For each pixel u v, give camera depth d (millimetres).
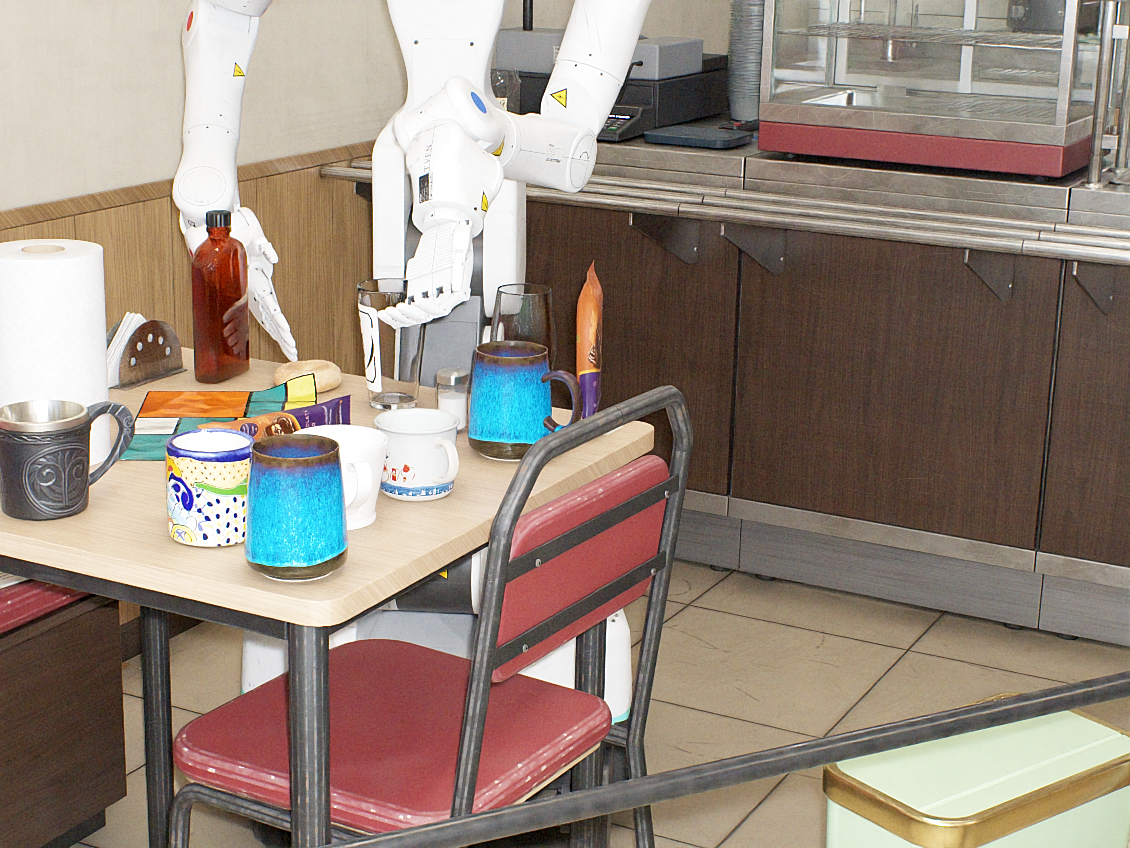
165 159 3407
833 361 3719
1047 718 2140
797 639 3677
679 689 3438
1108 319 3453
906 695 3435
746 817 2974
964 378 3604
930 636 3707
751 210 3516
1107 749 2066
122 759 2842
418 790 1984
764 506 3856
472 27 2560
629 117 3932
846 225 3328
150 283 3413
